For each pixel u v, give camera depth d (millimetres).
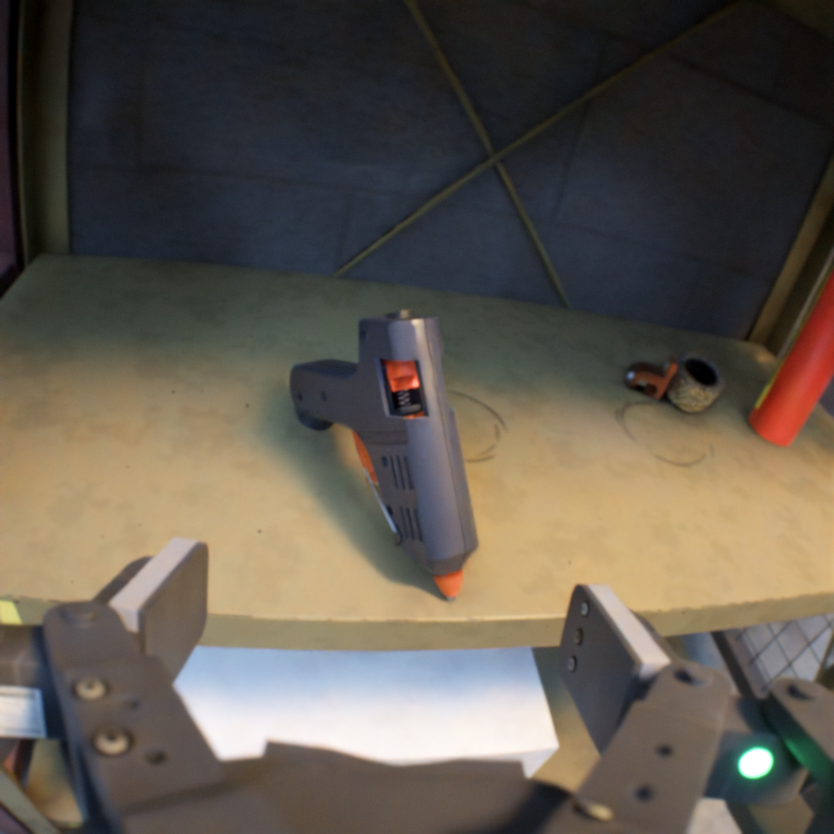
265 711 426
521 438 448
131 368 411
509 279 640
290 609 291
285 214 558
